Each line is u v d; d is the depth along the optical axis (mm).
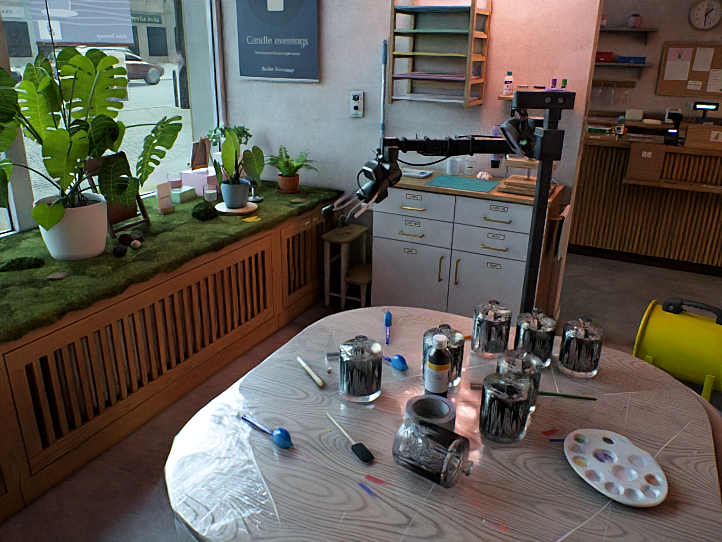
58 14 2748
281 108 3741
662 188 4231
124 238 2603
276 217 3090
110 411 2291
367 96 3455
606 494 1061
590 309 3687
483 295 3056
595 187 4432
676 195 4209
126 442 2361
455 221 2995
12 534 1900
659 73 5744
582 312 3642
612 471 1122
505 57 3044
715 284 4136
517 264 2921
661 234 4328
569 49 2898
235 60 3780
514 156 3185
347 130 3583
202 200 3412
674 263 4387
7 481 1930
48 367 2010
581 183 4468
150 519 1981
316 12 3405
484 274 3016
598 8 2786
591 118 5895
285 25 3520
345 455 1175
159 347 2484
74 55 2579
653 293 3956
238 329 2973
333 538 974
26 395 1941
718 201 4093
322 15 3419
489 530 997
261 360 3005
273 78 3669
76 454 2178
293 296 3410
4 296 2063
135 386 2394
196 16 3807
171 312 2667
